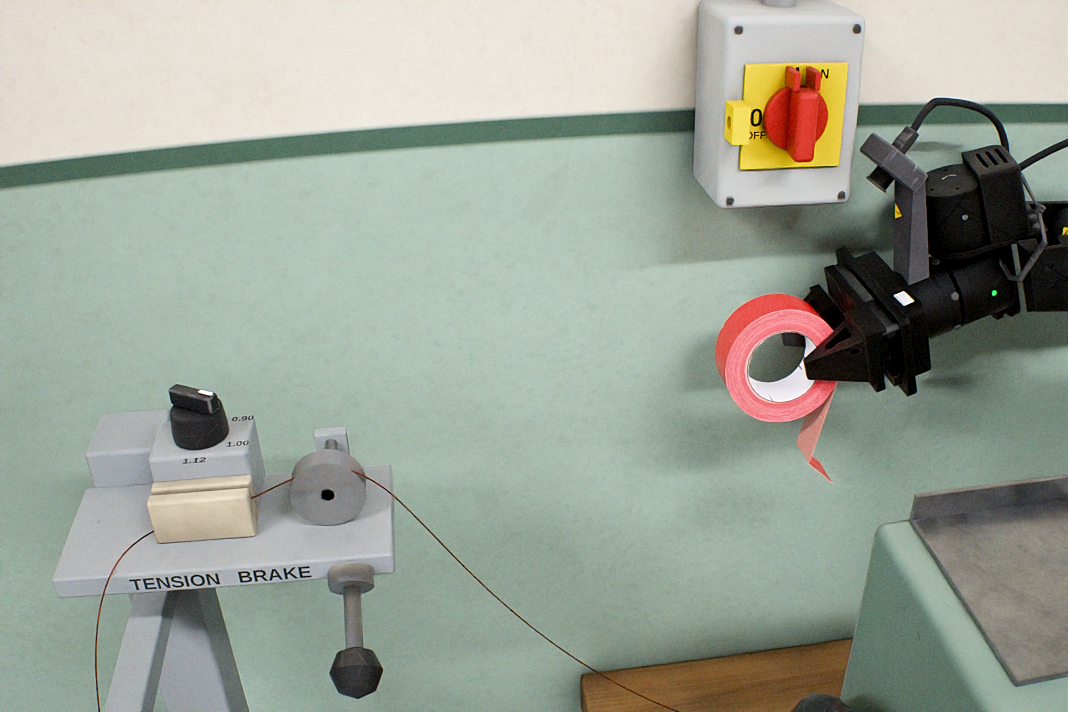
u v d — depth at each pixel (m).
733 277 0.792
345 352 0.784
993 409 0.891
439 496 0.861
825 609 0.988
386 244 0.744
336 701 0.968
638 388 0.832
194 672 0.727
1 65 0.641
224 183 0.705
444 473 0.850
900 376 0.720
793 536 0.933
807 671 0.972
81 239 0.711
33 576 0.853
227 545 0.587
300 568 0.576
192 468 0.591
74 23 0.635
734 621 0.979
